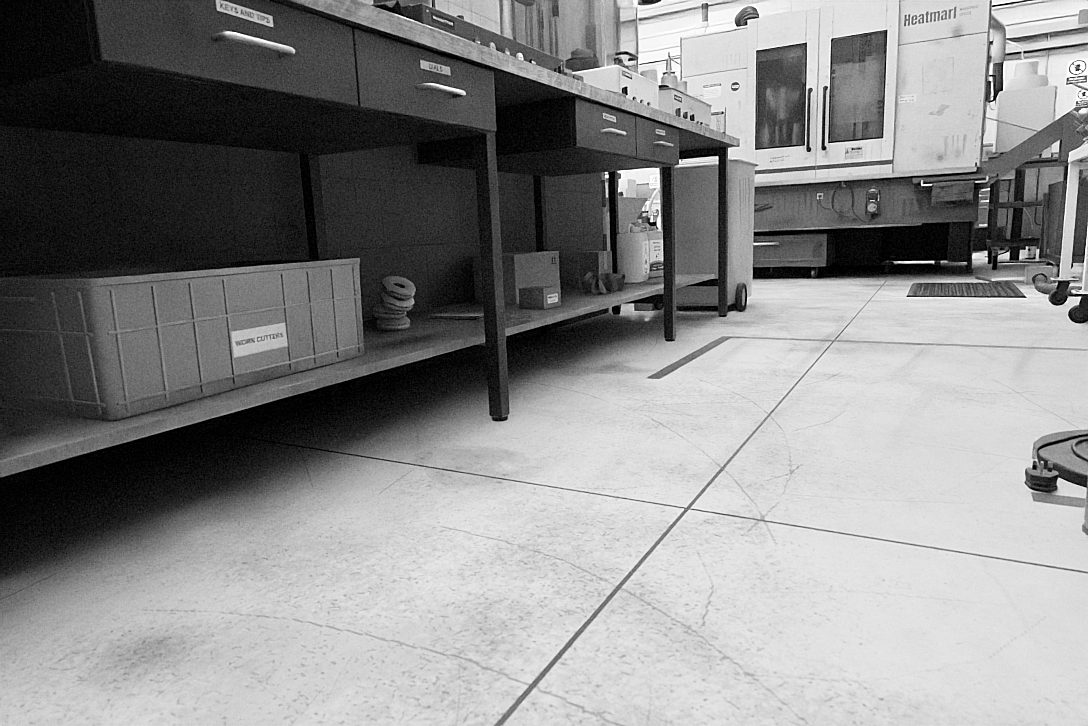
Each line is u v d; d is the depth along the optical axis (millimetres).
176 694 771
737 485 1312
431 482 1399
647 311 4061
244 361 1296
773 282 5615
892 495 1234
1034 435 1528
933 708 698
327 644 854
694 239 3875
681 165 3779
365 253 2339
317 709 736
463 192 2798
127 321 1093
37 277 1338
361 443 1687
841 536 1083
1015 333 2805
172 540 1176
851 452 1469
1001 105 6440
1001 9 8445
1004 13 8437
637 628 859
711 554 1043
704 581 965
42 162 1492
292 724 715
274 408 2047
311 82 1178
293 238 2077
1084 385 1938
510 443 1635
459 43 1502
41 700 771
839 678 749
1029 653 778
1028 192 8599
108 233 1617
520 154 2154
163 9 952
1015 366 2212
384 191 2404
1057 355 2350
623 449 1555
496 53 1625
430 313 2405
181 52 977
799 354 2563
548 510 1234
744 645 815
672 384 2169
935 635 818
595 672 778
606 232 3996
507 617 896
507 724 701
